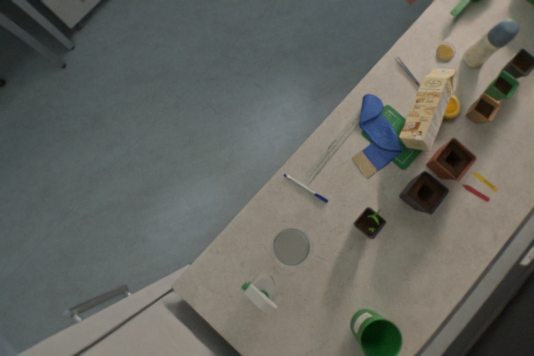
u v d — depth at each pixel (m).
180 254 1.944
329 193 1.086
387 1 2.136
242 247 1.065
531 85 1.133
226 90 2.062
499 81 1.077
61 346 0.592
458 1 1.169
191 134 2.028
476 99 1.126
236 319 1.039
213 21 2.115
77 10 1.956
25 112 2.042
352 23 2.116
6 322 1.893
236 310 1.043
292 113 2.046
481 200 1.085
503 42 0.971
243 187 1.991
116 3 2.130
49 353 0.560
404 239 1.070
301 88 2.065
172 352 0.867
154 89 2.061
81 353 0.644
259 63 2.083
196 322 1.145
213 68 2.078
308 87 2.066
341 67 2.081
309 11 2.125
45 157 2.009
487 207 1.083
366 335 1.032
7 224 1.960
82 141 2.021
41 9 2.125
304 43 2.099
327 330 1.036
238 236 1.069
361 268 1.059
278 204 1.082
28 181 1.991
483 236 1.072
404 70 1.137
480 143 1.108
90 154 2.012
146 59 2.084
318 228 1.073
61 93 2.057
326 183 1.090
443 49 1.140
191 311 1.190
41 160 2.007
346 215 1.078
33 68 2.077
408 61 1.141
